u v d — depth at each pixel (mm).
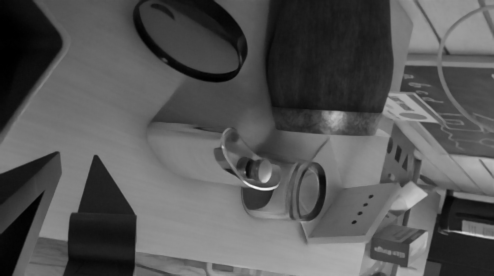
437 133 1561
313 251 791
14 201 187
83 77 421
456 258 3464
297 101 556
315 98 546
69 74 410
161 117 497
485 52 983
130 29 447
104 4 421
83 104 426
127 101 461
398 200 1555
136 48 457
